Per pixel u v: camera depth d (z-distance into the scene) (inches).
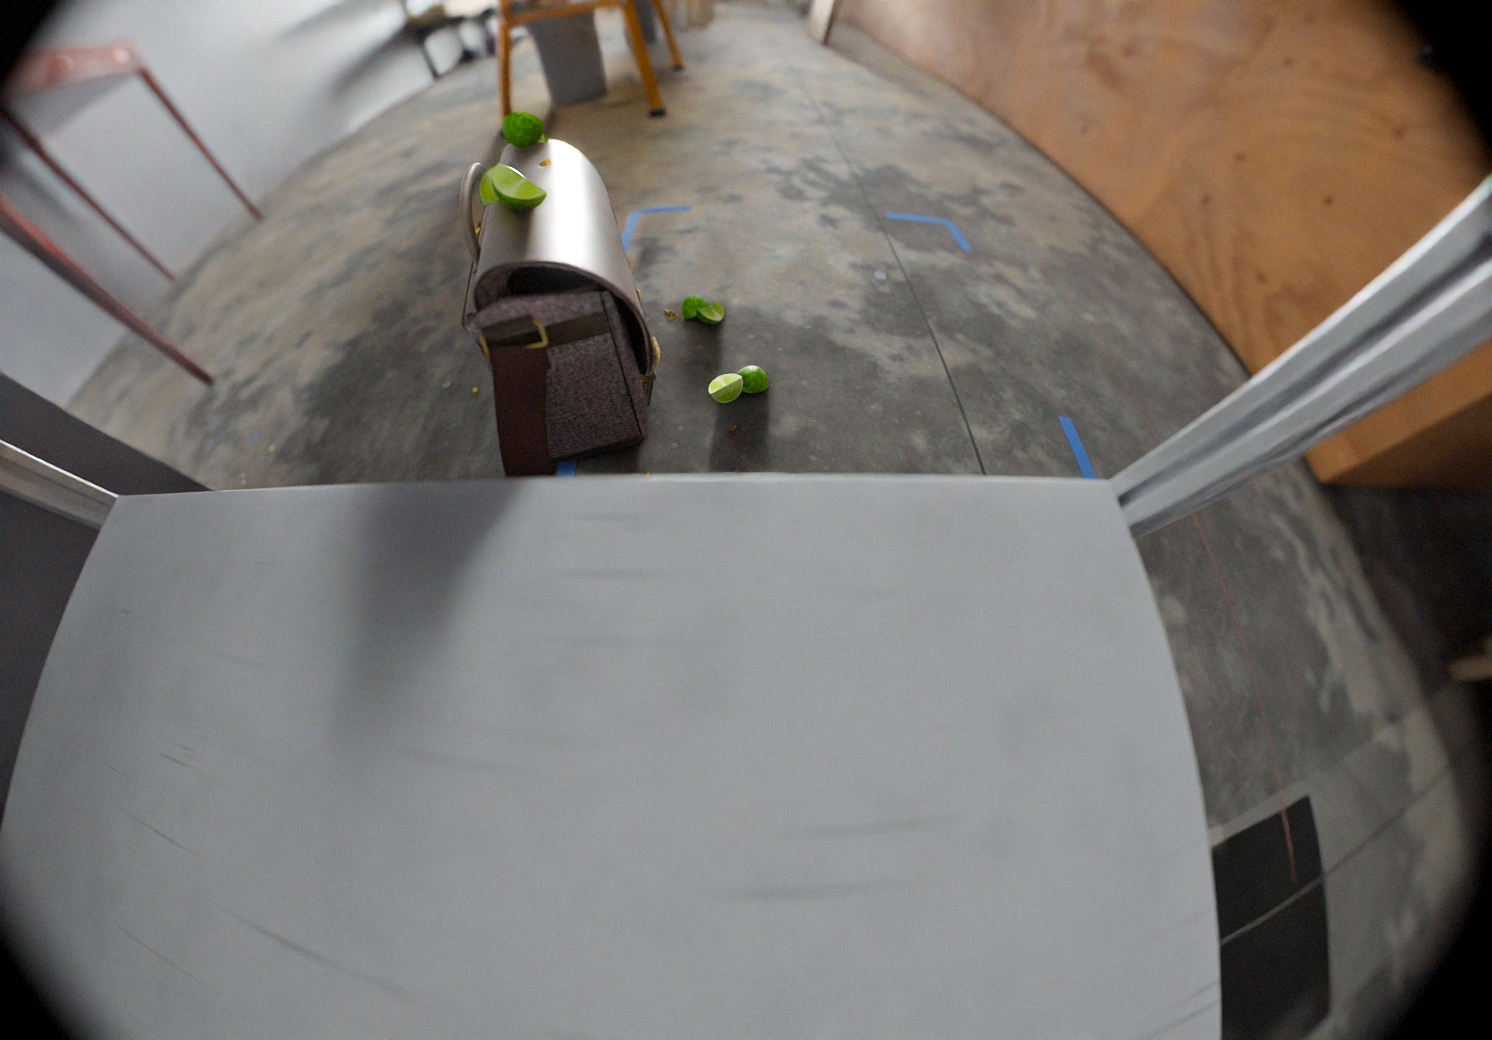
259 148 46.11
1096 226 34.35
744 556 7.87
